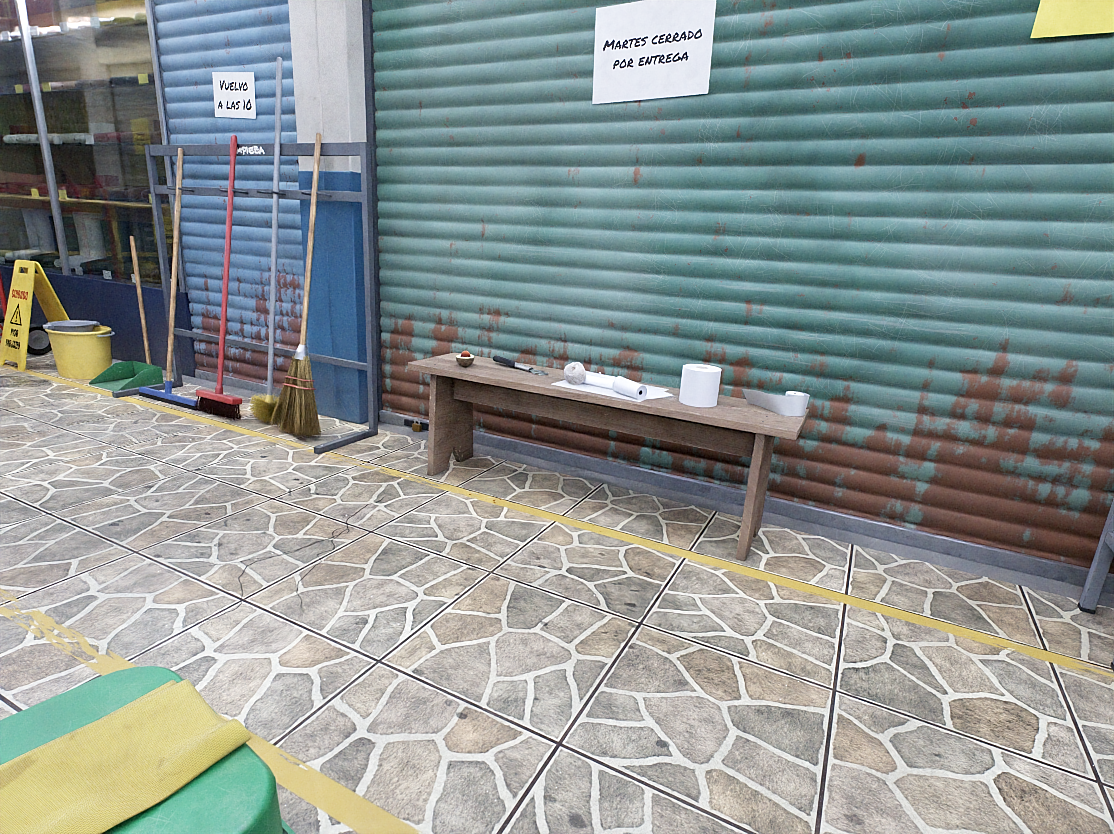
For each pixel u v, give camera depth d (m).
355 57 2.610
